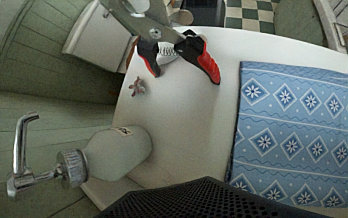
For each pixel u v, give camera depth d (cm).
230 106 13.9
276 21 73.1
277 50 12.6
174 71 18.1
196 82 16.4
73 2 44.4
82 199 10.3
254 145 11.0
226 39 16.0
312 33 33.5
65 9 42.1
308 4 32.7
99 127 39.8
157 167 15.5
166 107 17.2
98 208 9.5
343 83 6.8
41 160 12.4
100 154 8.8
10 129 13.0
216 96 14.9
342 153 5.4
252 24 87.0
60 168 5.6
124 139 11.7
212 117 14.5
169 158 15.2
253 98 12.2
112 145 9.9
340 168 5.0
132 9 91.4
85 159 7.4
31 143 14.2
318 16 27.9
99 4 48.0
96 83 78.6
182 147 15.0
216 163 12.8
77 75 62.1
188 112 15.8
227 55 15.5
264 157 10.0
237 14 94.8
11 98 23.5
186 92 16.6
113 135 11.0
